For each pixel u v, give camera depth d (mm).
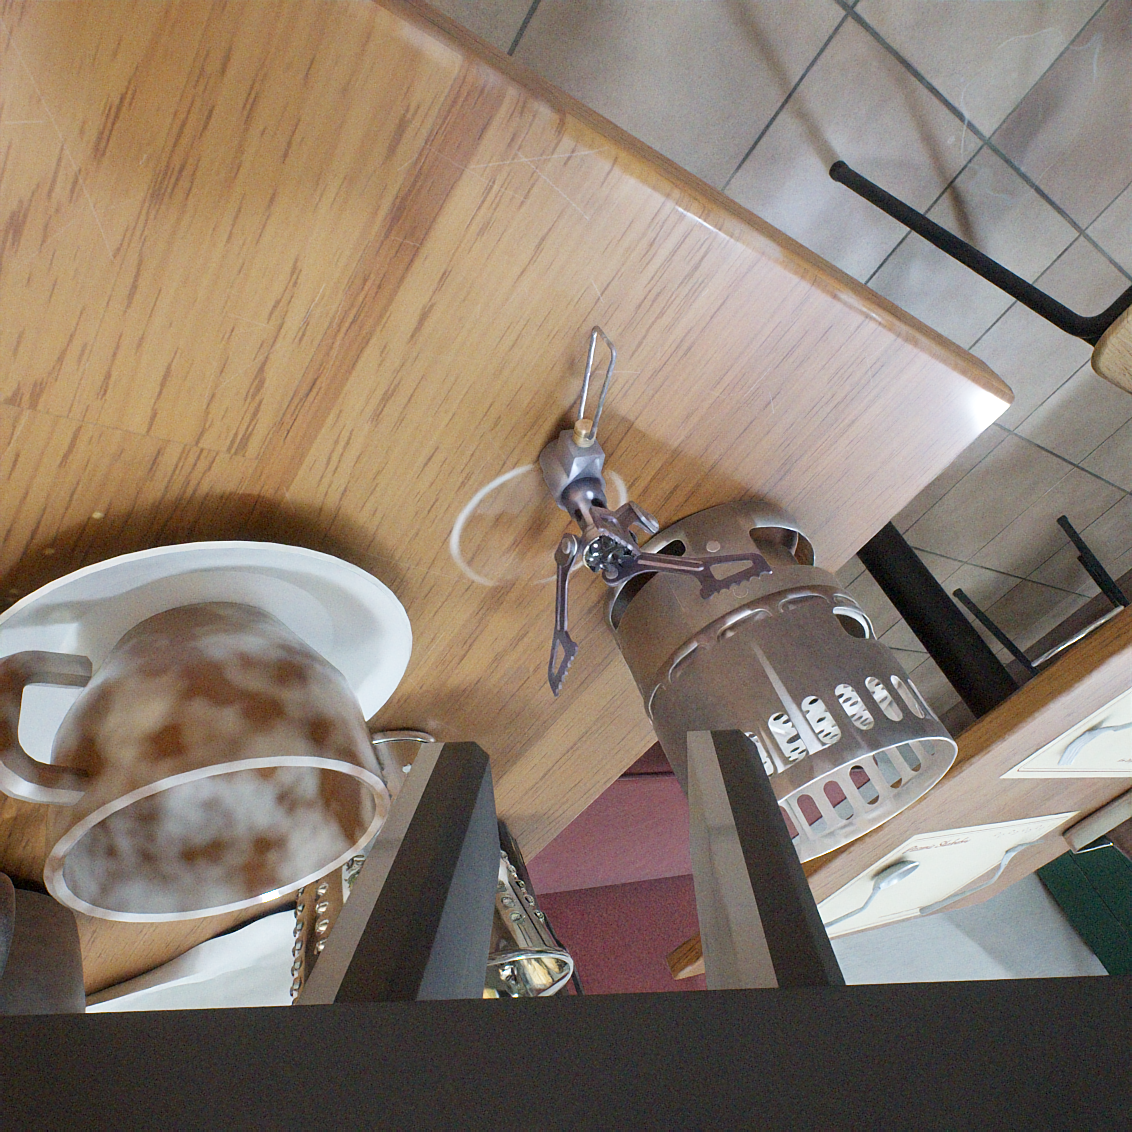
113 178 171
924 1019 53
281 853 276
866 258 1306
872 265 1321
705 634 298
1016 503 2074
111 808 204
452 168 195
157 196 177
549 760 436
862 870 895
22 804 308
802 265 256
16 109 157
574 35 916
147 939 421
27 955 316
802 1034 53
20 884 345
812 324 273
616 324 245
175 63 161
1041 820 1048
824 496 349
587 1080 50
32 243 175
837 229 1244
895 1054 51
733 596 302
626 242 226
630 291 238
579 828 1339
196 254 188
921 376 314
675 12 937
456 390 241
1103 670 677
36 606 223
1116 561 2584
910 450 347
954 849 986
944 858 1005
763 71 1024
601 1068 51
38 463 211
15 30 149
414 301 216
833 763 263
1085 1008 53
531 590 324
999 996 54
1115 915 2584
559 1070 51
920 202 1263
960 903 1322
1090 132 1282
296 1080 52
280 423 228
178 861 266
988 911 2490
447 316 223
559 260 222
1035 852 1221
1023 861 1242
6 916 289
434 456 257
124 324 194
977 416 346
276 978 464
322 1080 51
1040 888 2754
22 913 324
